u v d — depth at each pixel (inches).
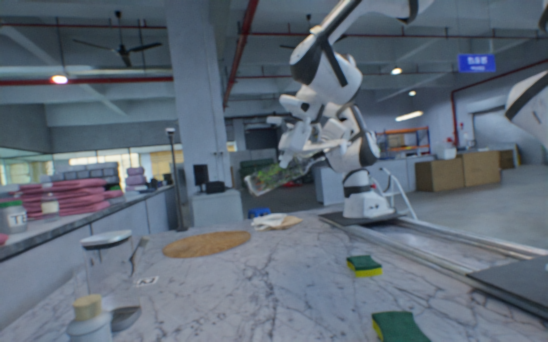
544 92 19.06
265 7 197.67
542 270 21.95
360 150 37.15
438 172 262.89
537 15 265.03
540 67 405.46
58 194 56.97
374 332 18.81
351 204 49.17
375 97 621.91
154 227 114.83
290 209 254.58
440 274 26.37
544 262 23.31
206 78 185.96
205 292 28.10
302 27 307.54
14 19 203.97
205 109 186.01
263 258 36.64
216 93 187.73
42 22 243.14
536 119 19.70
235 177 585.72
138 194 109.98
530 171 343.63
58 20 246.24
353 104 39.04
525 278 20.99
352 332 19.07
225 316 23.02
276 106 579.79
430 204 206.79
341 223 45.47
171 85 409.91
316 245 39.78
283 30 309.63
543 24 18.90
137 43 286.79
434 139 604.09
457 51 391.47
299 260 34.39
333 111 40.26
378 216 47.63
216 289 28.53
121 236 23.04
